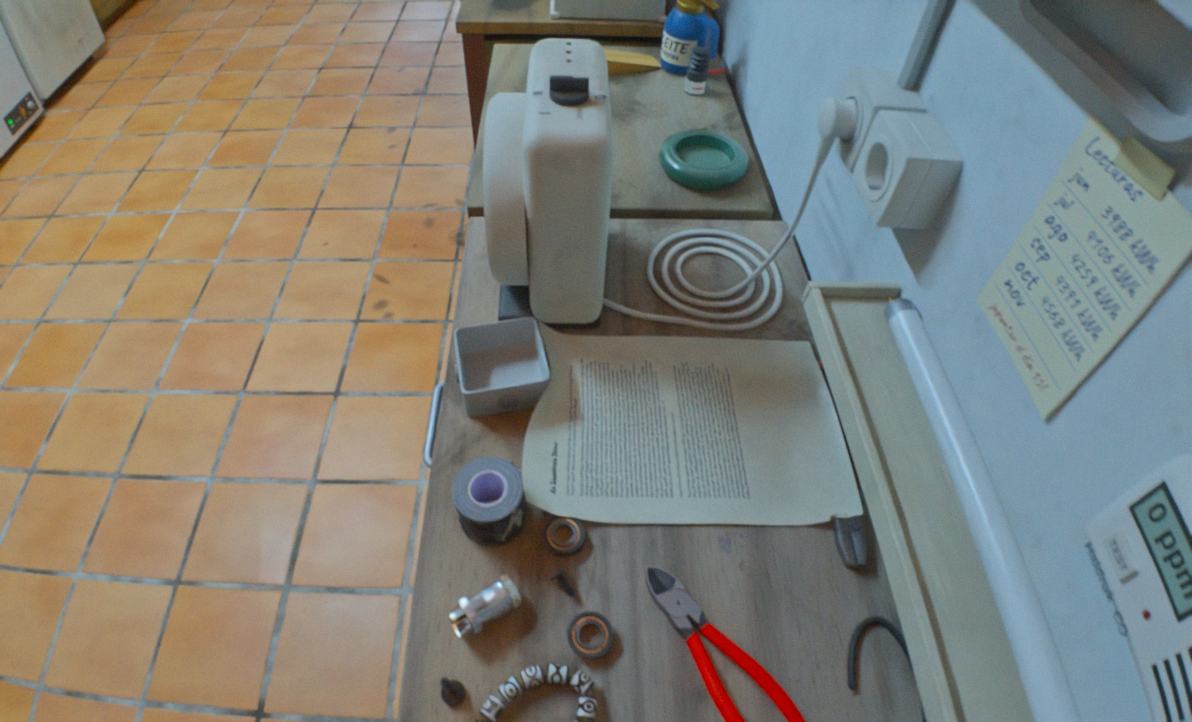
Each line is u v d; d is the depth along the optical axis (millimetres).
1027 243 378
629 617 478
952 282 466
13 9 2175
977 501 399
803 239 770
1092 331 325
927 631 353
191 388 1623
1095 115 318
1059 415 354
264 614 1266
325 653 1225
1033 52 365
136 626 1227
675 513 531
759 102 939
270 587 1305
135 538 1351
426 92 2625
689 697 442
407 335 1767
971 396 442
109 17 3120
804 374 622
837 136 535
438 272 1932
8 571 1270
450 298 1865
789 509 538
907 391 482
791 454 568
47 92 2472
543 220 533
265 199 2138
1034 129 370
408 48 2888
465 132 2434
